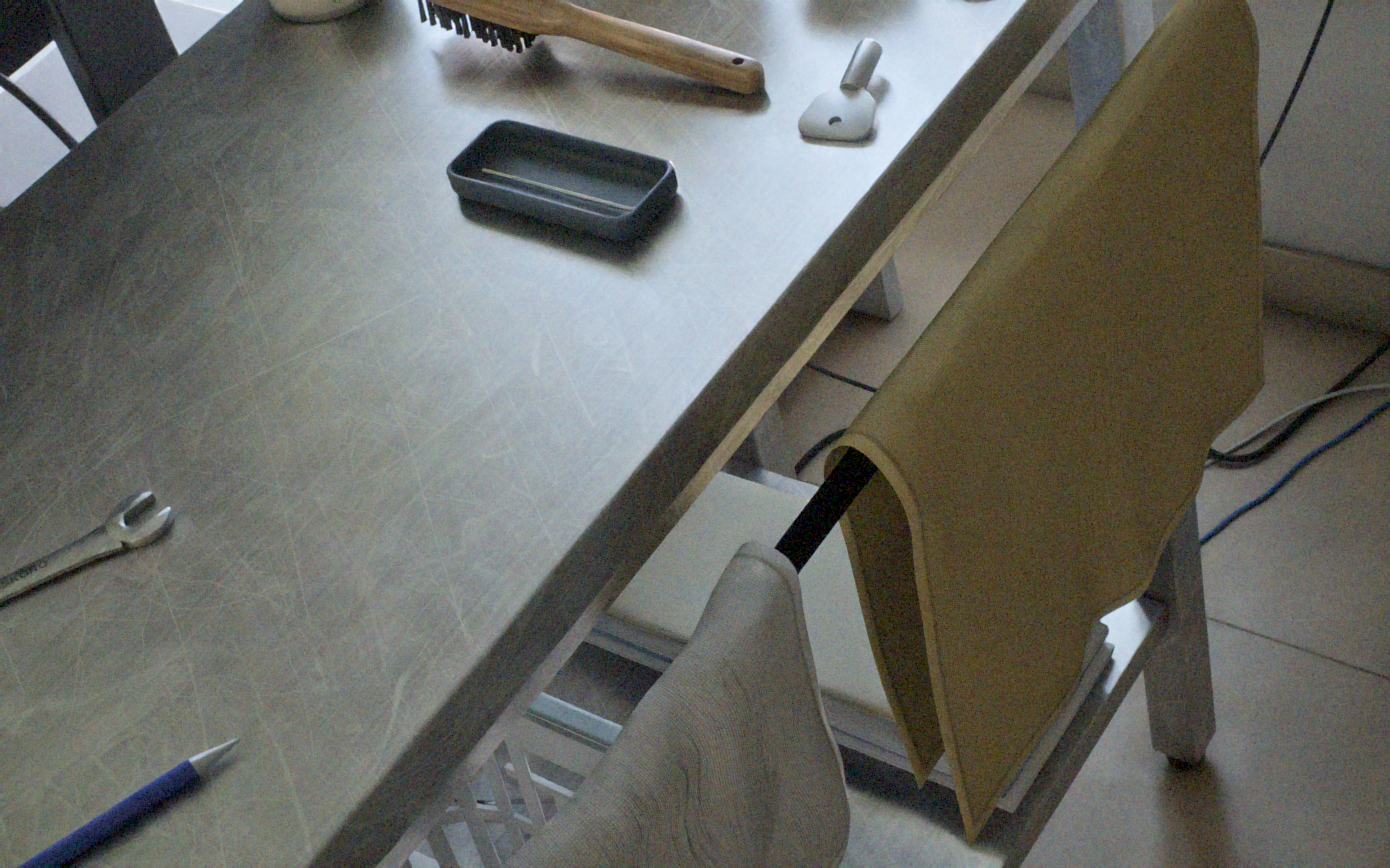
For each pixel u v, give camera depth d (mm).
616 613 1688
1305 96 1980
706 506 1745
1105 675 1625
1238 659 1882
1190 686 1724
